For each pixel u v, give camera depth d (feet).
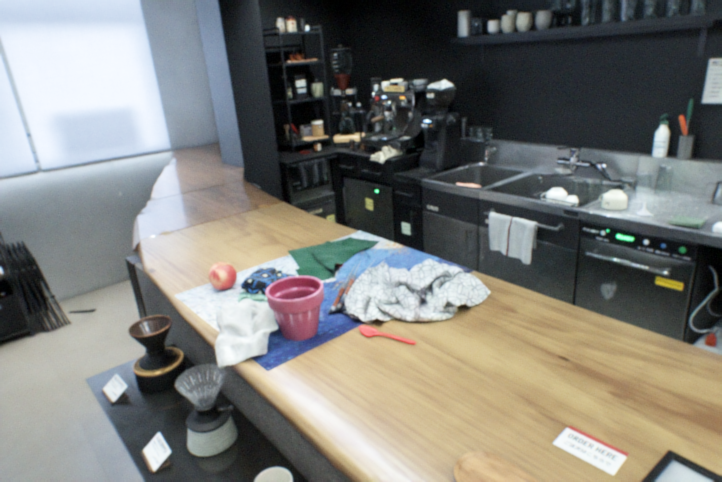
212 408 4.300
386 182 11.035
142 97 12.598
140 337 4.989
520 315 4.331
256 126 10.845
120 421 4.802
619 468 2.781
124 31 12.042
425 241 10.596
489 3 10.181
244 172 10.933
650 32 8.188
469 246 9.691
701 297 7.263
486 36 9.634
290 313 4.001
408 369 3.724
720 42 7.557
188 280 5.511
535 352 3.817
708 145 8.005
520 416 3.193
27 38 10.952
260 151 11.038
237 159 11.019
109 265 13.232
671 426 3.044
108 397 5.100
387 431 3.147
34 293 11.397
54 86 11.428
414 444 3.031
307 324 4.118
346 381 3.643
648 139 8.625
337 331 4.287
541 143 10.130
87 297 12.761
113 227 13.079
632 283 7.476
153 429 4.661
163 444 4.307
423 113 11.010
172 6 12.787
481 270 9.626
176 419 4.763
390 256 5.726
